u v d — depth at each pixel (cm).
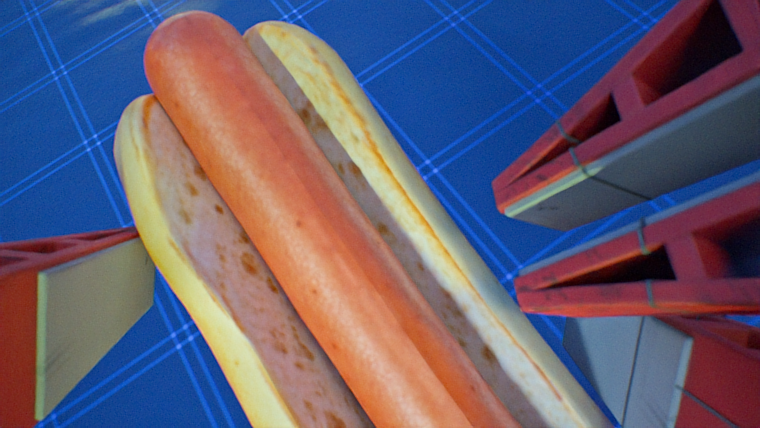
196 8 34.7
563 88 27.0
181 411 23.5
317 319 8.7
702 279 5.0
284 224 8.7
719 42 5.9
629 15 28.2
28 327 6.7
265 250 9.1
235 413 23.0
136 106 9.5
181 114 9.2
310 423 8.6
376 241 9.0
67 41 35.7
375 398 8.4
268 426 8.6
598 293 5.8
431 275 9.7
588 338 9.8
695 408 6.9
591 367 9.6
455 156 26.4
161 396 23.9
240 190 8.9
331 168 9.5
